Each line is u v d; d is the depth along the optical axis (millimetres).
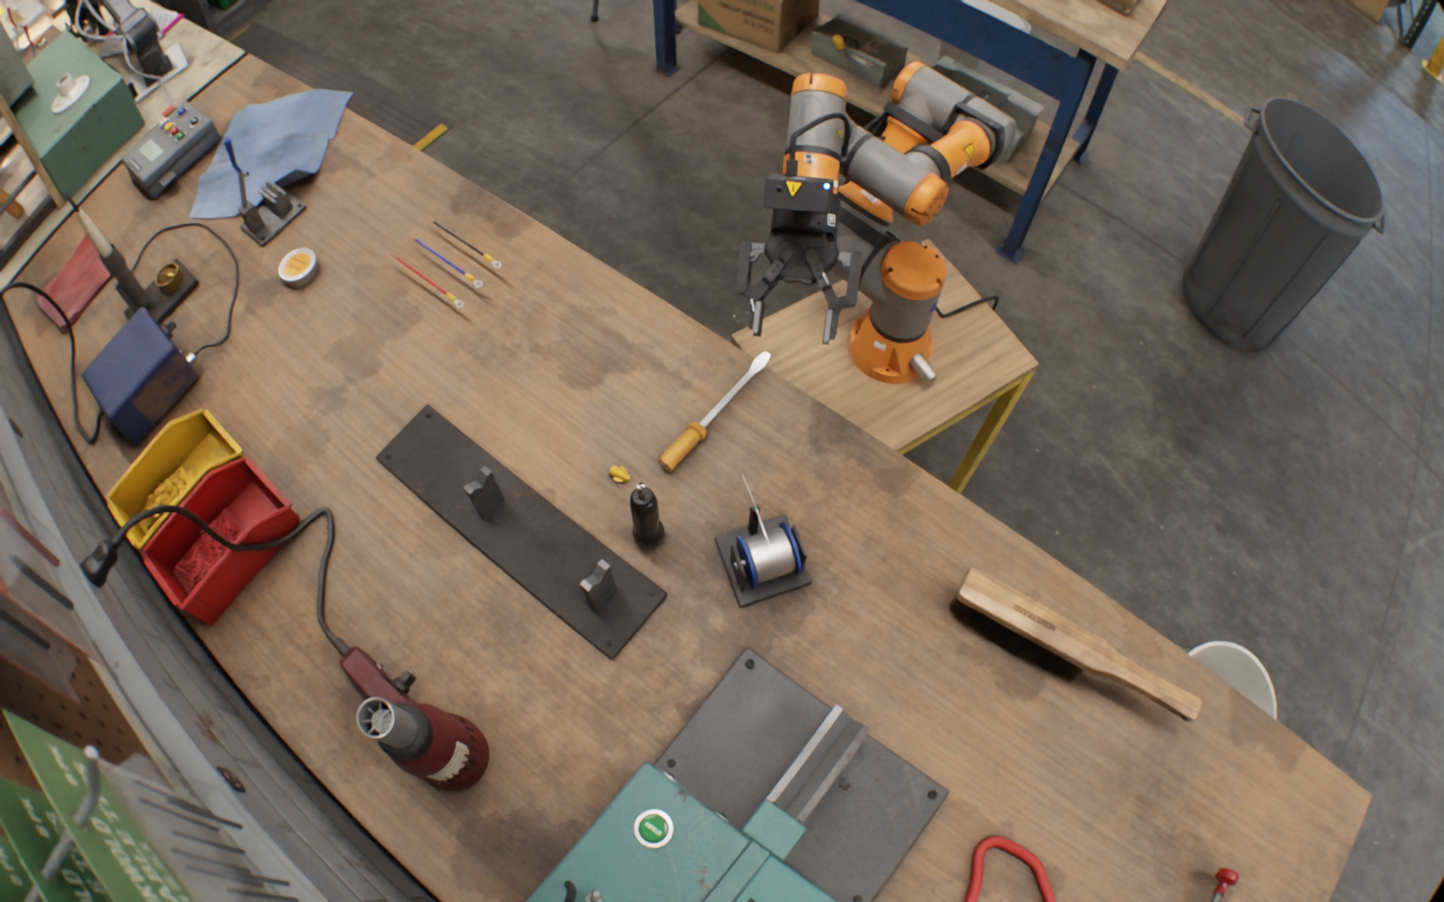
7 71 1203
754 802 856
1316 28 3231
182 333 1159
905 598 971
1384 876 1453
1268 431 2085
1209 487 2009
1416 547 1896
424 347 1136
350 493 1035
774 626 958
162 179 1284
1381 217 1665
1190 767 860
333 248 1225
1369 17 3431
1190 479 2021
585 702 918
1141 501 1995
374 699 680
